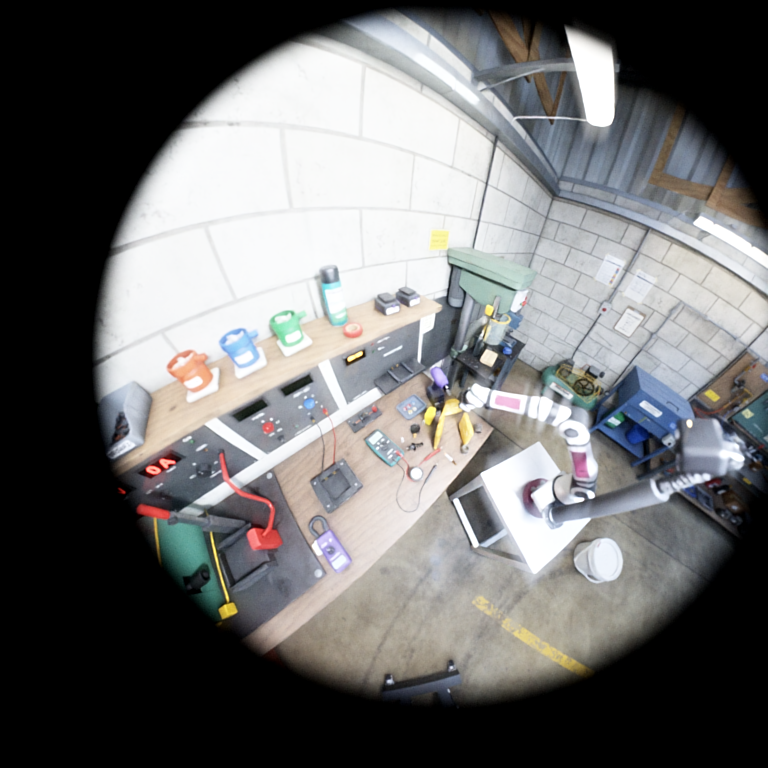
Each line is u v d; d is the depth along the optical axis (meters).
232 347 0.324
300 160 0.314
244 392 0.343
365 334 0.578
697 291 1.032
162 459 0.238
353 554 0.461
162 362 0.269
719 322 0.958
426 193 0.654
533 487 0.662
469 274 0.968
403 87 0.326
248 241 0.338
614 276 1.539
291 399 0.547
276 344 0.480
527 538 0.550
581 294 1.861
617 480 1.508
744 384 0.868
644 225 1.136
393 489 0.660
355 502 0.594
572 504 0.413
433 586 0.855
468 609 0.757
